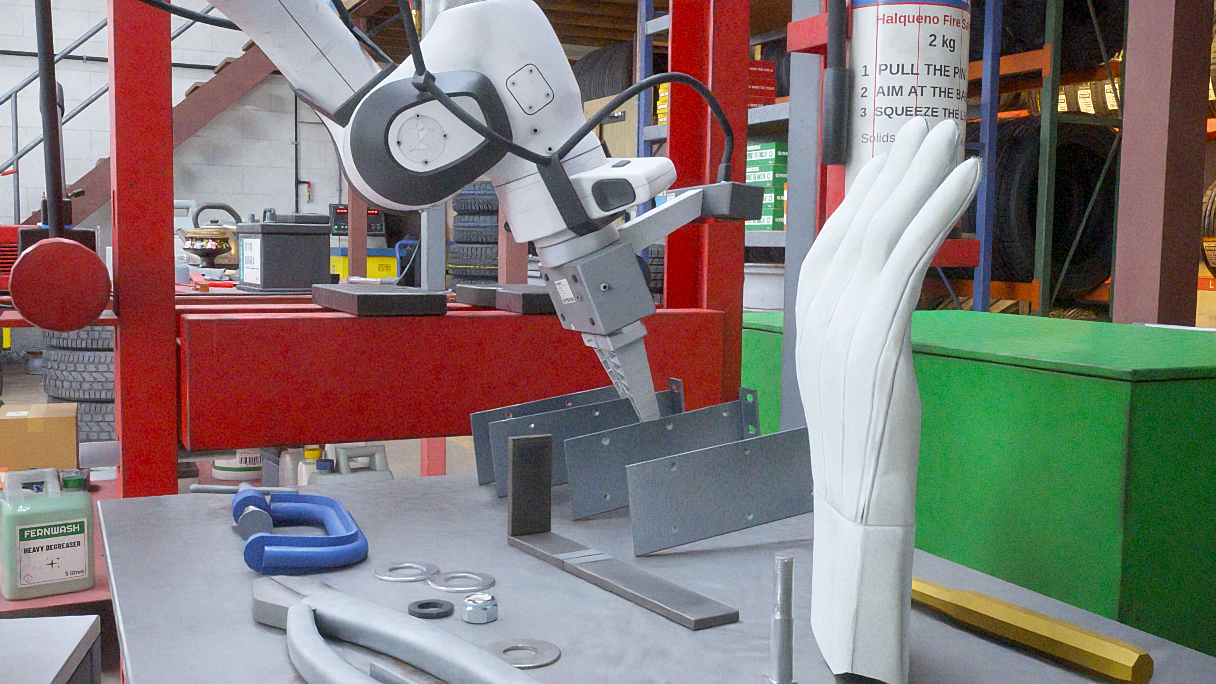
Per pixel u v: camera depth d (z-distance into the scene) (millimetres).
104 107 9197
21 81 8939
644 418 935
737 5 1364
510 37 848
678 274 1474
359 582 677
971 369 1228
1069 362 1105
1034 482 1152
